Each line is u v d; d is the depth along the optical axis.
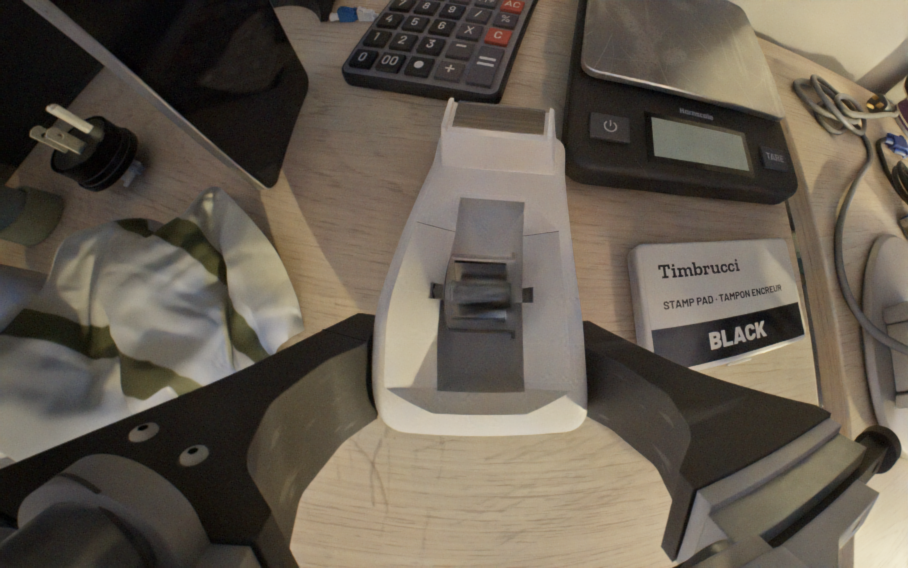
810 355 0.180
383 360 0.061
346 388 0.051
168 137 0.074
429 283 0.084
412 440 0.091
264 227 0.095
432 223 0.100
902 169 0.326
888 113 0.353
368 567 0.052
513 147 0.121
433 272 0.088
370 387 0.059
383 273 0.117
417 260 0.086
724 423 0.058
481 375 0.099
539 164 0.133
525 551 0.083
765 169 0.203
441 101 0.165
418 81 0.151
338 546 0.051
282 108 0.107
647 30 0.207
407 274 0.080
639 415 0.075
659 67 0.193
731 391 0.071
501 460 0.101
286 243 0.099
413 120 0.153
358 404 0.054
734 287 0.165
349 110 0.139
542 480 0.103
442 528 0.076
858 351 0.196
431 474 0.087
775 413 0.061
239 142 0.077
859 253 0.242
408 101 0.156
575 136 0.160
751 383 0.159
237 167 0.076
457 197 0.112
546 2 0.234
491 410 0.070
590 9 0.196
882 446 0.052
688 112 0.198
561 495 0.102
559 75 0.205
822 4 0.314
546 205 0.123
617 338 0.099
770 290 0.173
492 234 0.130
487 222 0.129
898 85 0.435
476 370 0.101
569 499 0.102
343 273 0.108
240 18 0.066
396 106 0.152
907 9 0.304
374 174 0.133
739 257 0.175
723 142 0.197
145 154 0.063
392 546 0.062
